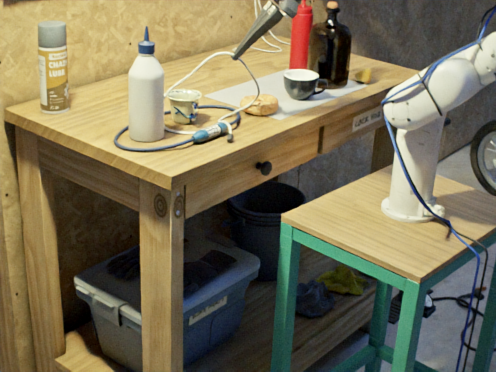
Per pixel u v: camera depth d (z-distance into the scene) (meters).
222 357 2.107
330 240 1.704
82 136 1.689
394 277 1.613
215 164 1.619
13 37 1.801
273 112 1.862
